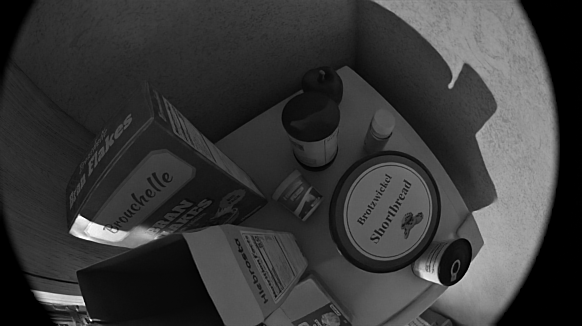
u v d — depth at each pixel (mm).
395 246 216
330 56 486
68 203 114
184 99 372
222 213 278
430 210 220
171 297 190
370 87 424
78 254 119
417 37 277
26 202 60
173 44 271
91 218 116
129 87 276
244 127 454
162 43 257
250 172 403
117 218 142
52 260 66
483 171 240
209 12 260
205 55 323
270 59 408
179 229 234
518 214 116
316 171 371
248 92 452
